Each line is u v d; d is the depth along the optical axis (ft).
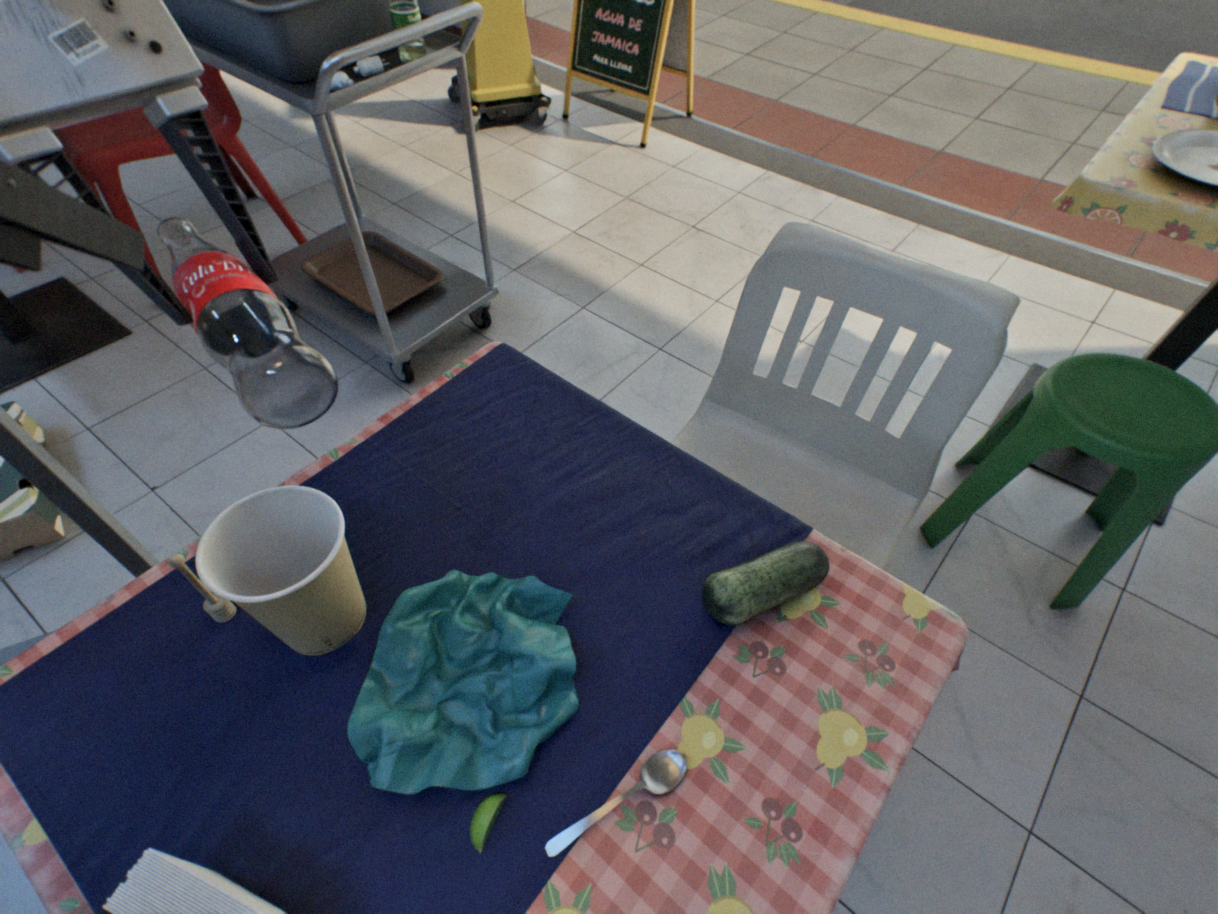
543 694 1.974
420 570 2.338
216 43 4.871
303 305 6.475
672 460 2.669
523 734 1.904
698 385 6.500
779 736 1.999
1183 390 4.375
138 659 2.137
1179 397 4.339
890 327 3.391
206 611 2.239
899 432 6.123
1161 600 5.086
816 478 3.967
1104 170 4.134
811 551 2.212
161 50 1.379
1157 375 4.462
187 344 6.774
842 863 1.803
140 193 8.523
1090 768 4.332
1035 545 5.370
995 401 6.384
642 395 6.404
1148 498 4.238
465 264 7.746
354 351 6.755
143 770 1.935
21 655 2.151
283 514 2.023
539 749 1.963
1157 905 3.900
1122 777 4.306
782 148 9.578
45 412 6.159
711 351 6.824
